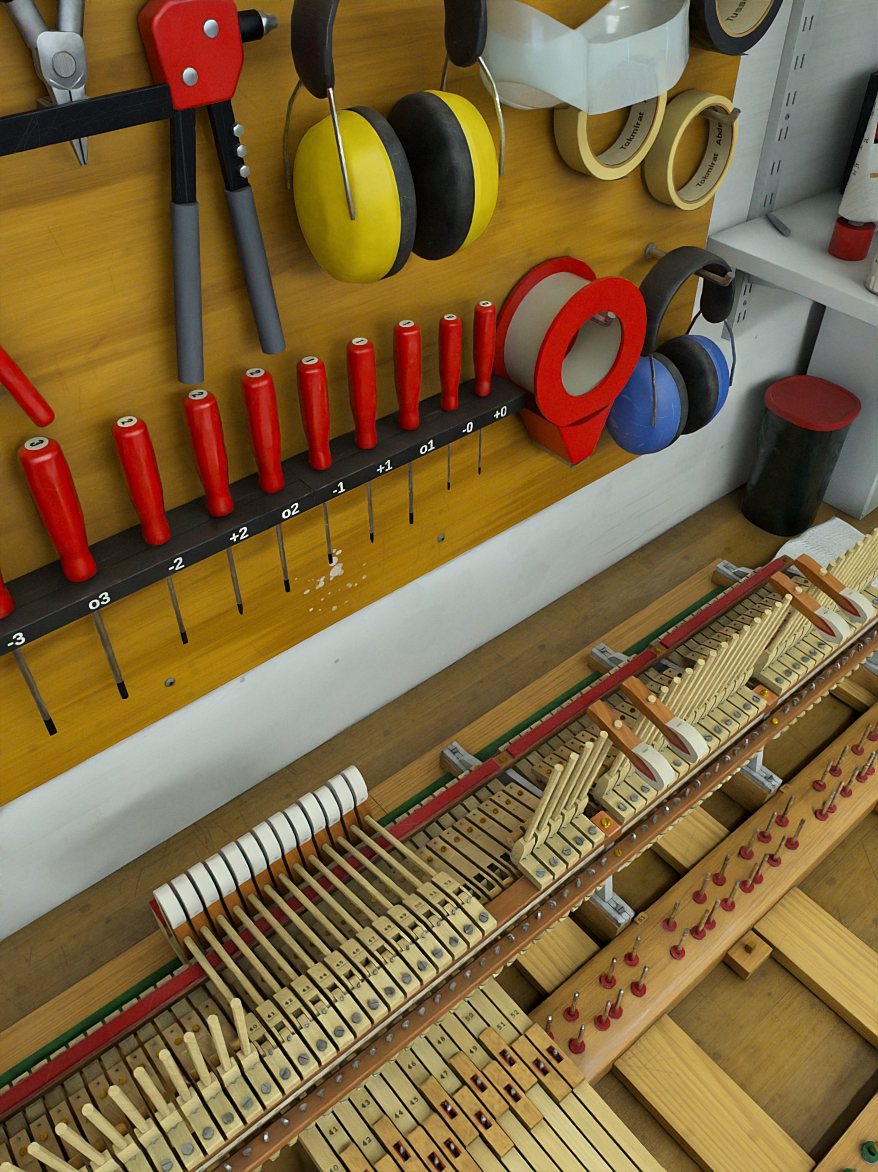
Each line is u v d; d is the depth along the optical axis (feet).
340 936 2.137
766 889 2.587
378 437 2.320
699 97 2.405
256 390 1.949
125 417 1.831
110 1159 1.679
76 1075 2.037
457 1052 2.185
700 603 3.447
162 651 2.325
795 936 2.536
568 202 2.406
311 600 2.592
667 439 2.846
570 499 3.314
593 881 2.297
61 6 1.377
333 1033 1.933
